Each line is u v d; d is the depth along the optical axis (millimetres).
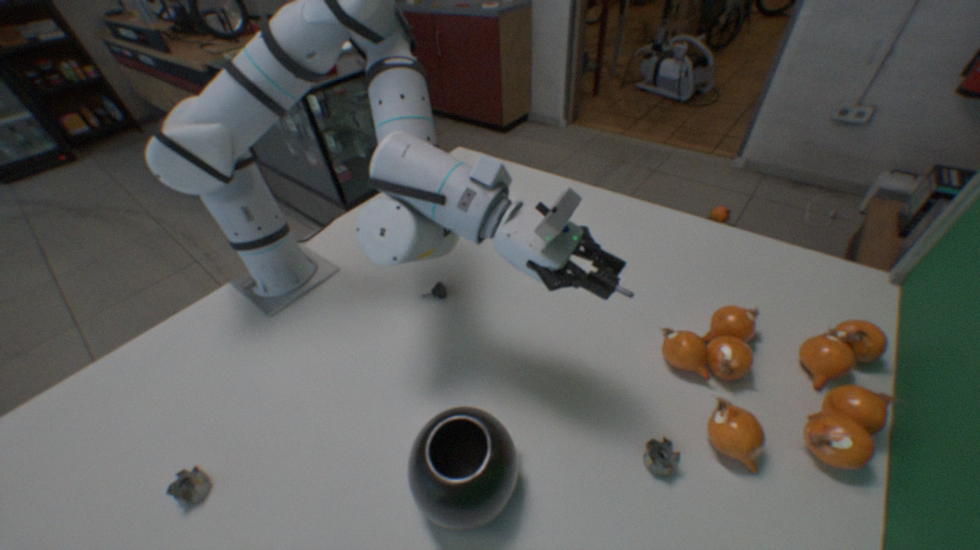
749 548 510
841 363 629
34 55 3498
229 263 2252
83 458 676
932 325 630
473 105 3238
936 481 466
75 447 692
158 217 2709
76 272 2306
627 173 2643
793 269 873
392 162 537
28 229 2730
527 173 1292
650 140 2983
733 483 567
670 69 3447
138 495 622
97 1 3659
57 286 2222
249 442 673
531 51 3069
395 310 878
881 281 827
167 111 3239
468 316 847
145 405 745
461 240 1050
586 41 5327
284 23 598
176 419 718
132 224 2667
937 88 1837
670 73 3463
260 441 673
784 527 523
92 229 2660
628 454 609
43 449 694
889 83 1928
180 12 2743
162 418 722
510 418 668
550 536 537
